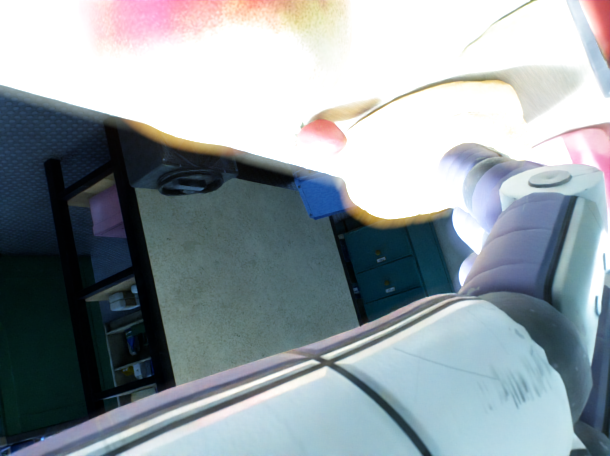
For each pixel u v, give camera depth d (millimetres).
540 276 58
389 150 299
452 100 292
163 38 117
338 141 285
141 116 140
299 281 2405
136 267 1721
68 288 1900
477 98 296
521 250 63
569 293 56
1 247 2745
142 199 1809
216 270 1989
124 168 1789
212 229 2047
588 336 57
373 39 240
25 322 2833
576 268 59
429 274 3807
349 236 3962
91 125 1844
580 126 447
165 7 115
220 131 135
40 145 1883
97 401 1822
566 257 61
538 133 436
